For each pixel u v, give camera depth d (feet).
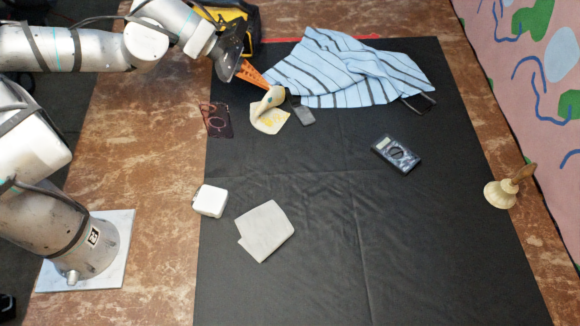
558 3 2.864
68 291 2.759
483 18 3.889
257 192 3.188
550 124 3.019
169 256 2.897
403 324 2.620
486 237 2.959
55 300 2.726
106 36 2.947
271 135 3.512
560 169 2.952
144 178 3.274
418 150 3.410
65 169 6.731
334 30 4.321
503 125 3.563
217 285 2.772
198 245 2.943
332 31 4.282
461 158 3.360
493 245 2.924
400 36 4.258
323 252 2.902
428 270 2.822
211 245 2.938
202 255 2.895
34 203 2.086
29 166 1.844
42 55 2.706
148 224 3.041
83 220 2.464
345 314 2.658
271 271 2.825
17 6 7.410
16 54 2.629
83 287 2.737
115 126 3.586
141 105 3.727
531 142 3.256
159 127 3.576
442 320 2.632
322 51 3.914
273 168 3.316
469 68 3.976
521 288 2.747
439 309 2.672
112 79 3.922
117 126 3.586
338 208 3.103
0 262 5.823
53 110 7.479
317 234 2.982
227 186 3.221
